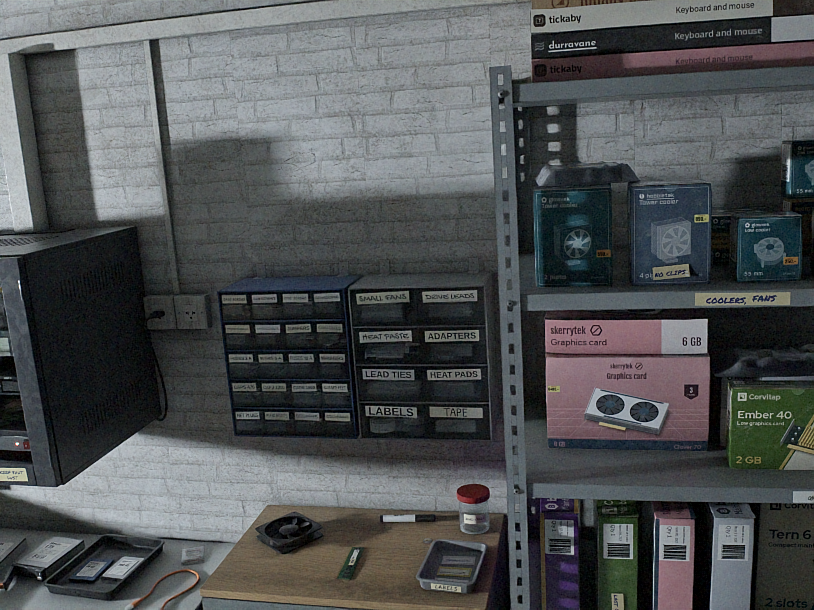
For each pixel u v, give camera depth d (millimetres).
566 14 1285
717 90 1228
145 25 1834
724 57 1250
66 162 1979
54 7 1894
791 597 1531
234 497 2093
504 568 1918
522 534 1457
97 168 1964
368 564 1742
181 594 1878
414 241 1839
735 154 1654
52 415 1638
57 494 2215
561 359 1533
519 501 1443
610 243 1357
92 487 2183
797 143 1497
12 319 1579
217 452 2073
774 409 1387
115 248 1880
